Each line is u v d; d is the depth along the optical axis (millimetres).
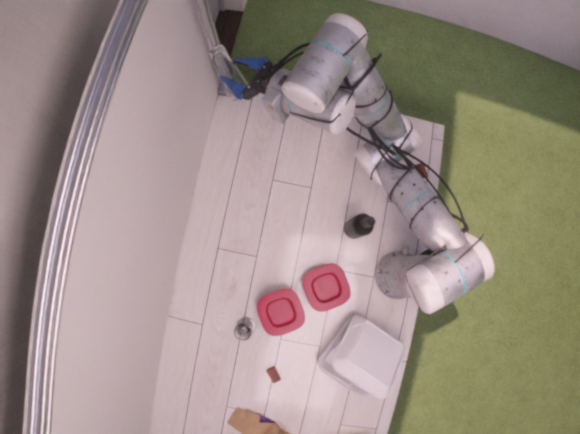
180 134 1016
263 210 1276
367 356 1057
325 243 1263
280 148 1302
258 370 1211
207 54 1083
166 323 1229
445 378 1884
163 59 777
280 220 1272
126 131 689
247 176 1290
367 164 1054
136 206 815
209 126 1306
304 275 1250
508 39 2102
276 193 1283
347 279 1249
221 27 2125
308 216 1274
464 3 1920
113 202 697
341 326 1230
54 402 541
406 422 1854
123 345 860
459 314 1928
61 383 566
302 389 1203
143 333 1003
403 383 1883
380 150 941
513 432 1831
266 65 936
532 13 1786
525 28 1935
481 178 2020
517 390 1866
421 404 1867
